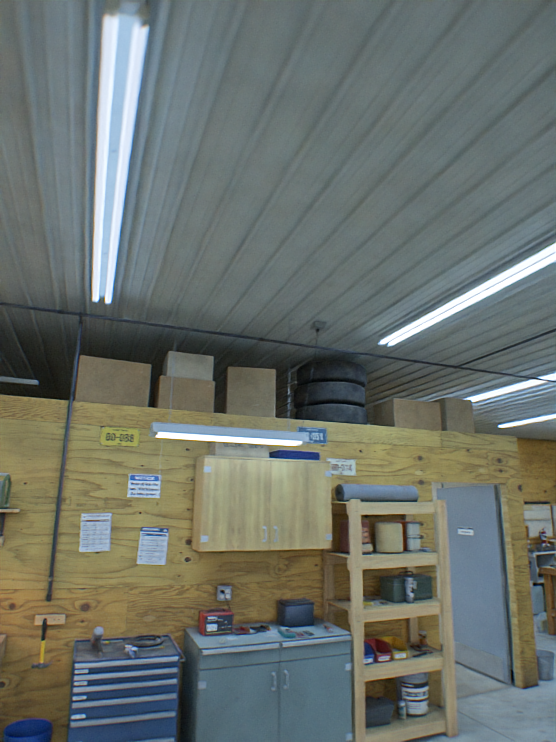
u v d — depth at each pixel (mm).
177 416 3997
